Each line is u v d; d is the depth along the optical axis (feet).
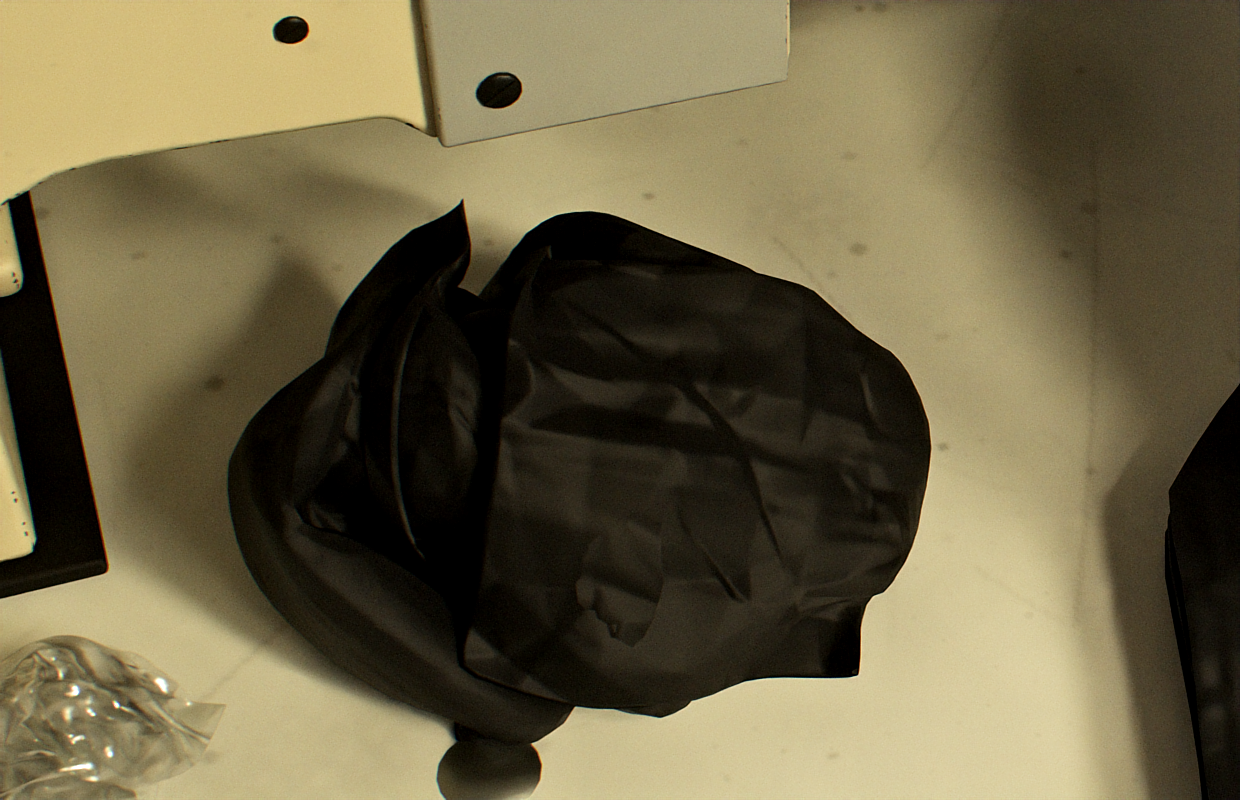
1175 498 2.504
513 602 2.245
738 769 2.358
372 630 2.246
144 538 2.466
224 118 2.151
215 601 2.426
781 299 2.388
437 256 2.431
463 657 2.256
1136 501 2.612
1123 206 2.893
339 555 2.224
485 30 2.170
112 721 2.329
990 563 2.542
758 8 2.267
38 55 2.042
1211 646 2.398
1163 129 2.984
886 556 2.418
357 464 2.232
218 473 2.526
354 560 2.229
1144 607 2.525
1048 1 3.115
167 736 2.324
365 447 2.227
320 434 2.223
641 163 2.866
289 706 2.357
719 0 2.244
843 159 2.900
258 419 2.284
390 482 2.229
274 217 2.759
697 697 2.354
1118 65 3.050
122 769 2.298
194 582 2.438
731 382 2.320
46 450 2.495
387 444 2.221
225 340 2.639
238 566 2.455
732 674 2.380
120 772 2.296
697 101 2.941
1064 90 3.012
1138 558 2.564
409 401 2.232
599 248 2.445
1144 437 2.670
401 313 2.325
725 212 2.828
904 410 2.496
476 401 2.246
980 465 2.624
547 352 2.287
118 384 2.588
